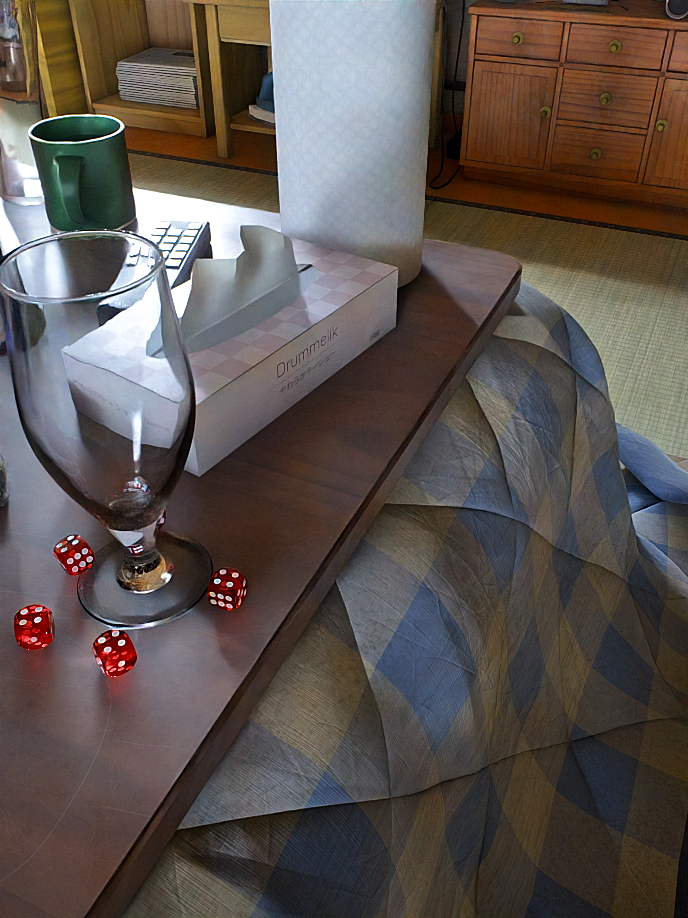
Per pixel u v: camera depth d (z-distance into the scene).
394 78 0.603
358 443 0.535
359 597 0.483
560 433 0.729
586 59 1.854
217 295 0.552
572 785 0.692
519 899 0.602
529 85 1.932
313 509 0.485
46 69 2.377
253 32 2.052
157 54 2.541
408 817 0.447
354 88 0.600
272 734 0.410
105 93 2.568
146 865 0.336
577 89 1.896
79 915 0.306
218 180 2.147
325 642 0.457
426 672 0.484
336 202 0.652
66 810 0.339
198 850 0.364
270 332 0.549
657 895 0.639
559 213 1.955
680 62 1.781
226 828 0.374
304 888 0.377
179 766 0.354
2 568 0.448
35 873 0.319
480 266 0.744
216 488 0.500
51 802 0.341
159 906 0.345
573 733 0.723
